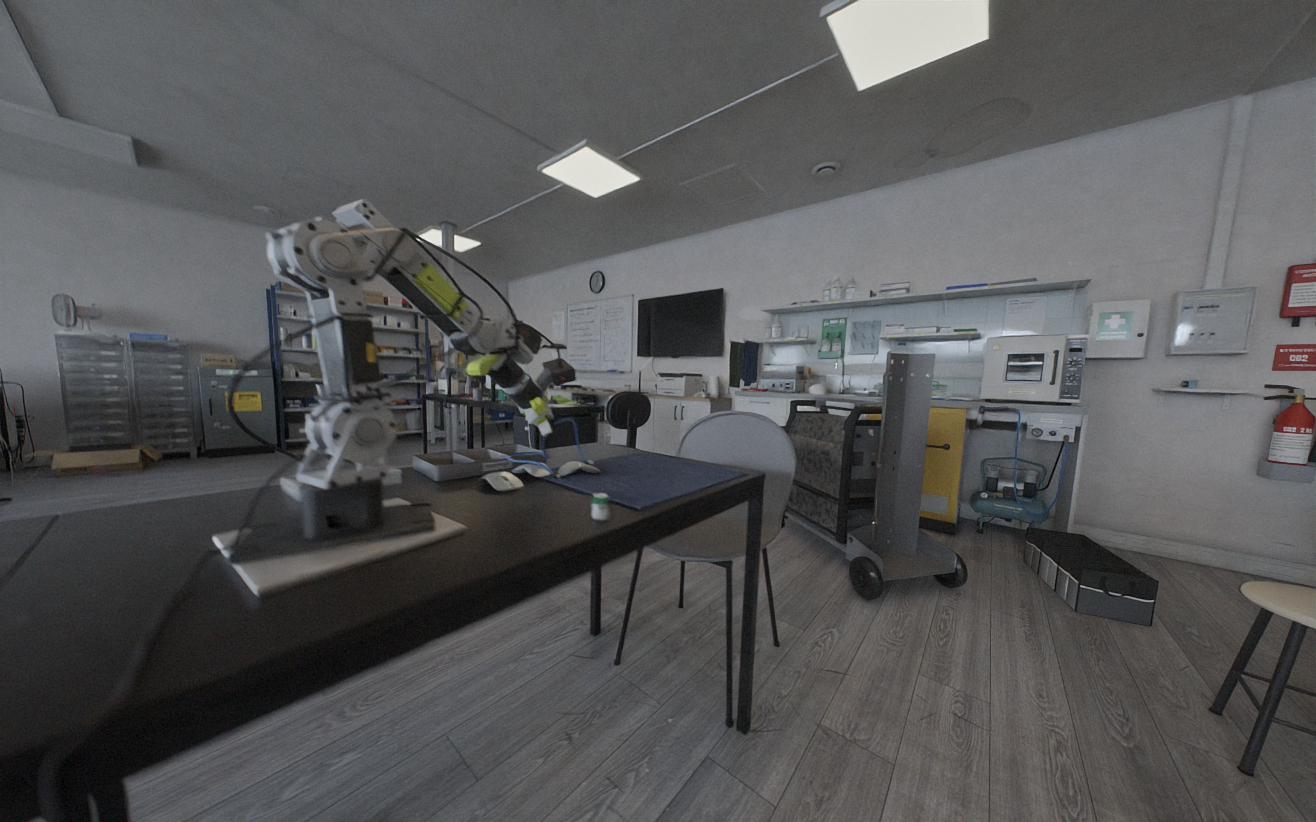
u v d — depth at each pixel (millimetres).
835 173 3089
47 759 253
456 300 652
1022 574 2121
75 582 429
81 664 313
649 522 697
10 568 453
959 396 3026
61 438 3775
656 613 1663
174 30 1958
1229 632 1656
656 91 2270
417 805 898
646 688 1259
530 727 1106
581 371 5740
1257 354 2182
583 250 5161
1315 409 2079
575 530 617
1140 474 2476
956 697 1262
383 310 5554
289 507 679
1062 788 983
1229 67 1981
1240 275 2202
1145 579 1674
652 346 4855
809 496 2396
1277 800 970
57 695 283
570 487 843
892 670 1373
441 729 1091
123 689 283
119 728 274
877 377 3376
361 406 537
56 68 2237
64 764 260
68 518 602
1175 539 2402
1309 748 1117
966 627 1634
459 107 2459
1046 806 939
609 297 5414
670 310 4646
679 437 4252
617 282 5299
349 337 521
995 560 2285
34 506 2656
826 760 1036
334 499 521
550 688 1246
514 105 2425
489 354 781
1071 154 2585
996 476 2691
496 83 2246
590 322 5674
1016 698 1265
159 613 371
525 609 1663
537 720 1129
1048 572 2013
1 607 382
